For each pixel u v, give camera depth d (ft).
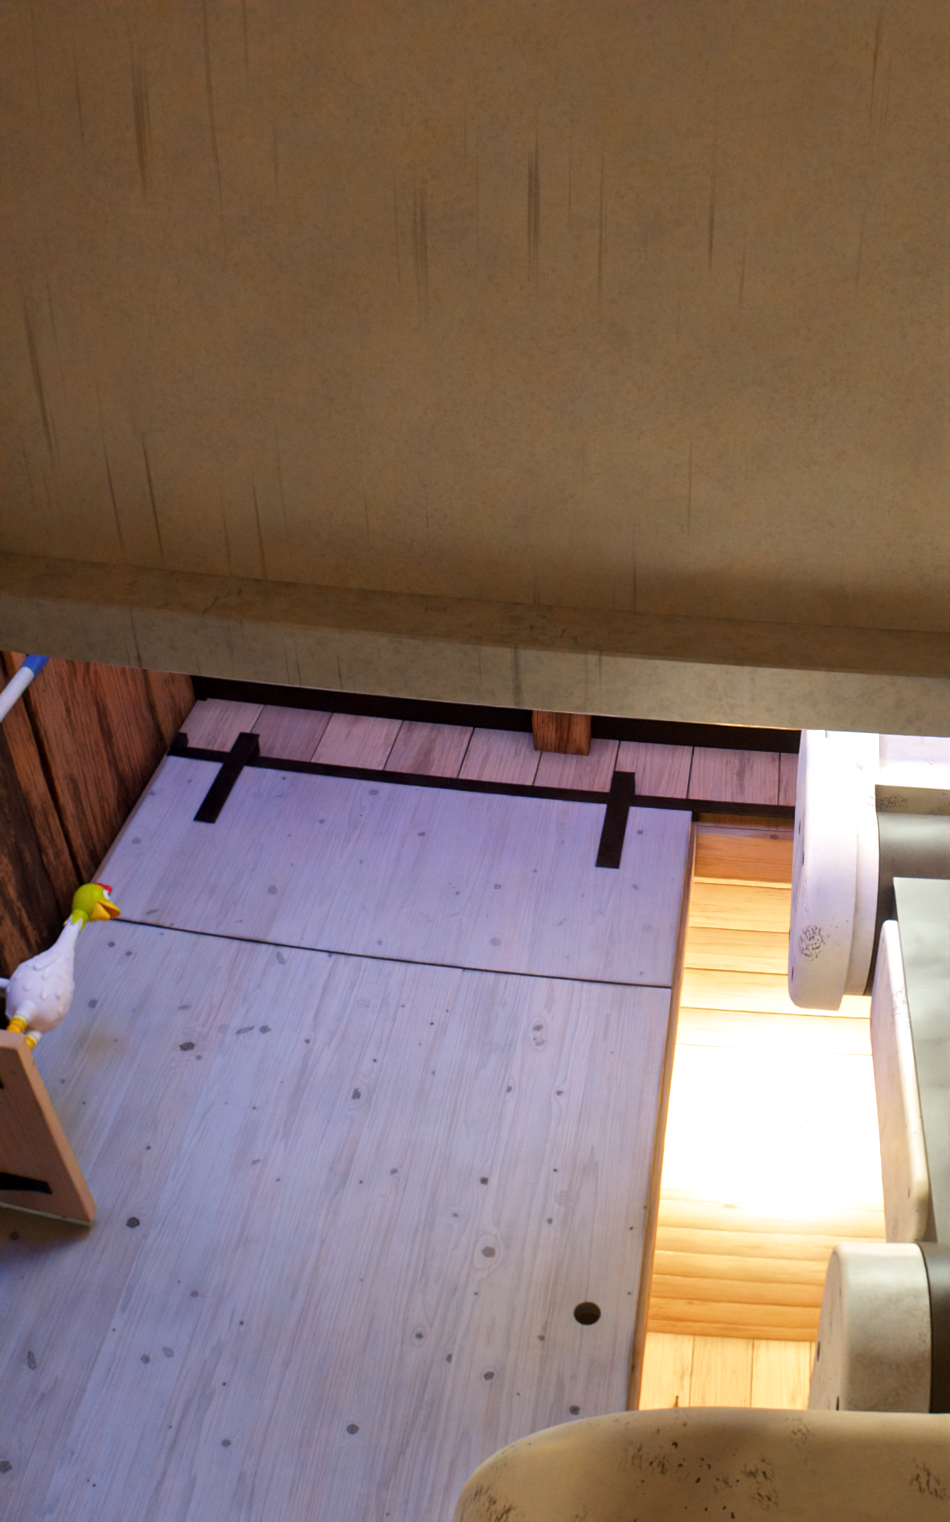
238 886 6.927
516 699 2.204
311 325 2.069
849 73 1.905
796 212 1.991
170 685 8.128
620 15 1.872
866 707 2.203
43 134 1.937
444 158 1.958
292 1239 5.107
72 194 1.977
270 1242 5.075
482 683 2.191
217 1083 5.773
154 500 2.203
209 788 7.584
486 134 1.943
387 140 1.946
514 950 6.775
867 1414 1.500
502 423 2.136
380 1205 5.328
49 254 2.018
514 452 2.158
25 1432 4.089
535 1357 4.778
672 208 1.990
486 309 2.057
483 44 1.888
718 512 2.199
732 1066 9.867
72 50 1.883
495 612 2.238
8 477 2.189
